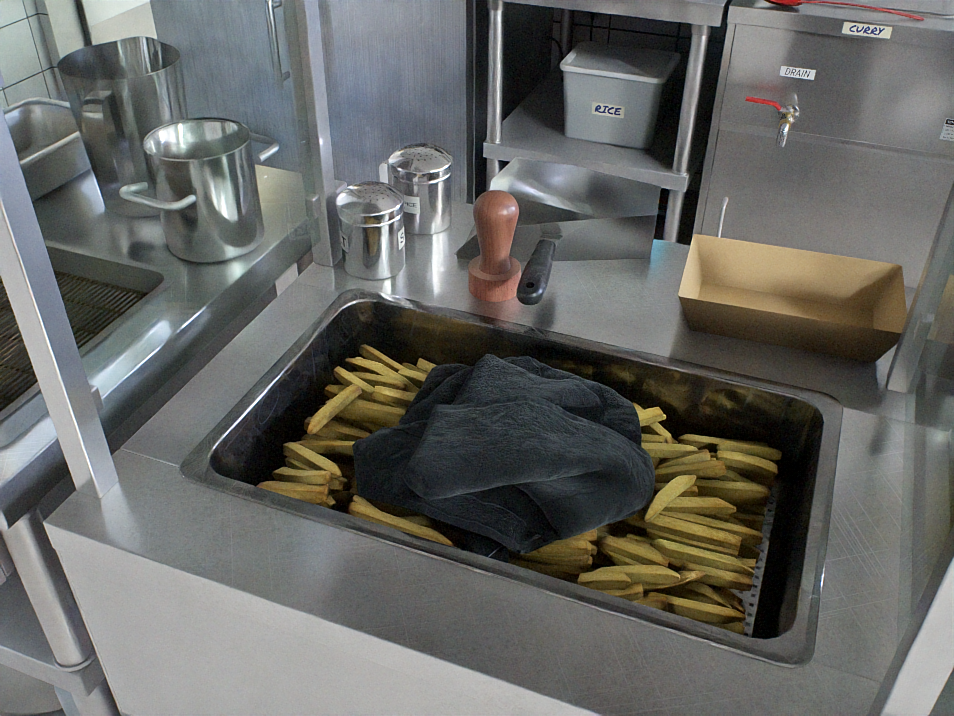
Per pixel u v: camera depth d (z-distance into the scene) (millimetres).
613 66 2229
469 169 2376
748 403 903
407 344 1024
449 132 2312
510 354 979
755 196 2138
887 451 823
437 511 774
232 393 884
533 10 2560
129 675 859
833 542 737
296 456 868
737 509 874
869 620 677
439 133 2325
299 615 685
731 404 911
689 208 2771
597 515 758
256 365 919
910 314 849
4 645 1009
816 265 1008
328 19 2261
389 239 1024
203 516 756
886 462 812
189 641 777
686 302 937
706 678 638
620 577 742
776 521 880
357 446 832
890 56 1864
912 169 1976
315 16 914
